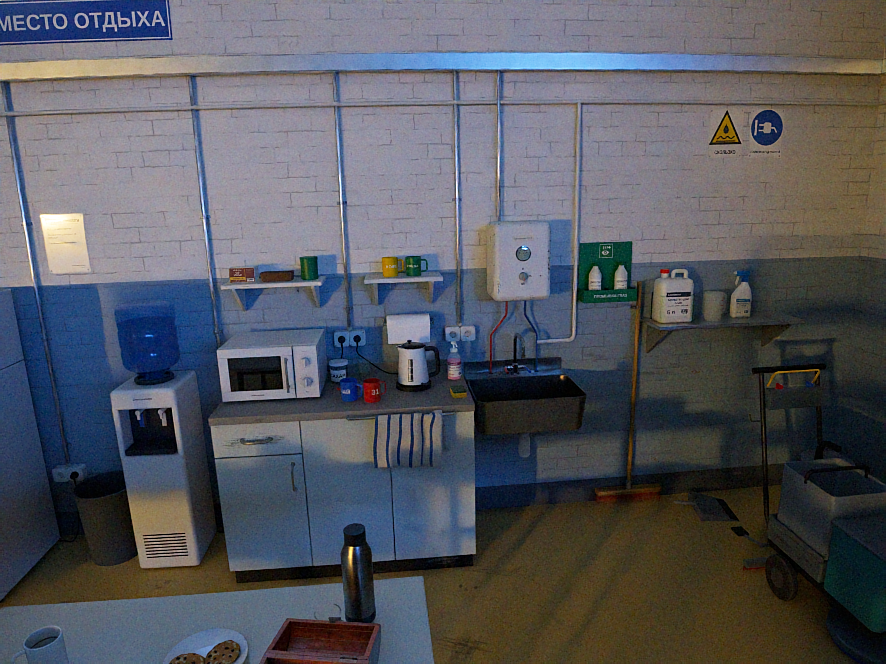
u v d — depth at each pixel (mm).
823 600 2519
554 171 3001
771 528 2642
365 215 2961
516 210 3027
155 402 2678
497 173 2946
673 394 3347
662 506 3362
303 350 2652
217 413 2563
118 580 2797
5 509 2668
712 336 3290
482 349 3178
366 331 3096
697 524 3163
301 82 2792
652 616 2475
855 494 2516
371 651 1277
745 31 2930
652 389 3327
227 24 2703
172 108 2735
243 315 3016
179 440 2733
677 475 3470
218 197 2874
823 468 2420
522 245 2829
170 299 2962
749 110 3023
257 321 3030
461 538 2771
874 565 2043
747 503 3358
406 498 2697
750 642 2300
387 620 1486
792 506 2517
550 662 2245
